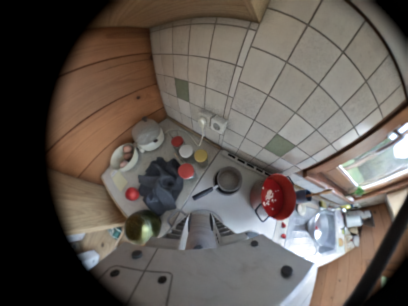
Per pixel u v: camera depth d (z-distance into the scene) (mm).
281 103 214
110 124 134
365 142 132
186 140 451
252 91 217
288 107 213
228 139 418
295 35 77
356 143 160
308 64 112
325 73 107
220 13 62
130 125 241
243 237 52
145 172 259
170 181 290
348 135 165
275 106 225
